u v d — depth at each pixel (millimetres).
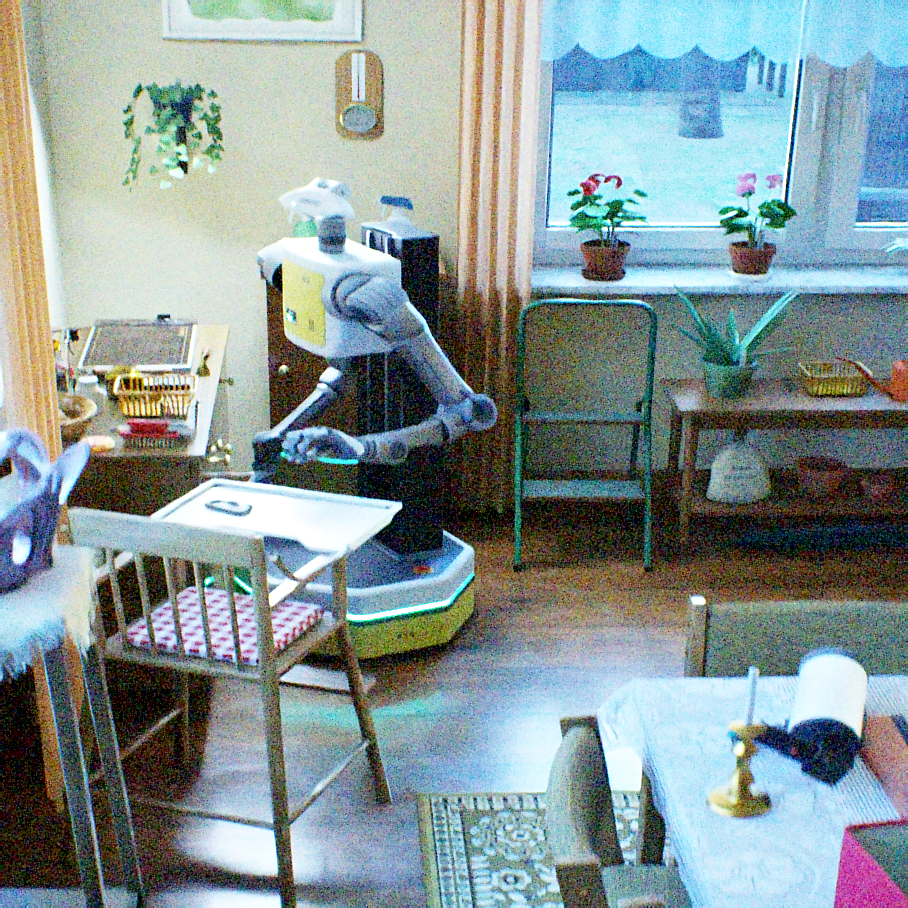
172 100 4759
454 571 4490
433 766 3983
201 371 4346
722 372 4971
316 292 4135
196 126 4756
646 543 5068
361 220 5176
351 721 4180
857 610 3238
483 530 5350
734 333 5054
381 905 3461
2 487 3299
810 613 3236
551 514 5486
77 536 3248
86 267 5193
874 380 4984
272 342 4944
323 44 4934
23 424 3318
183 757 3948
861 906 2034
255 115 5015
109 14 4862
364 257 4135
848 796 2609
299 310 4223
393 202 5016
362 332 4154
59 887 3503
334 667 4451
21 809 3781
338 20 4895
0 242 3148
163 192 5103
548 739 4111
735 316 5387
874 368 5495
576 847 2444
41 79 4837
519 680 4397
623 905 2299
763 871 2415
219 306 5274
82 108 4977
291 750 4043
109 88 4955
